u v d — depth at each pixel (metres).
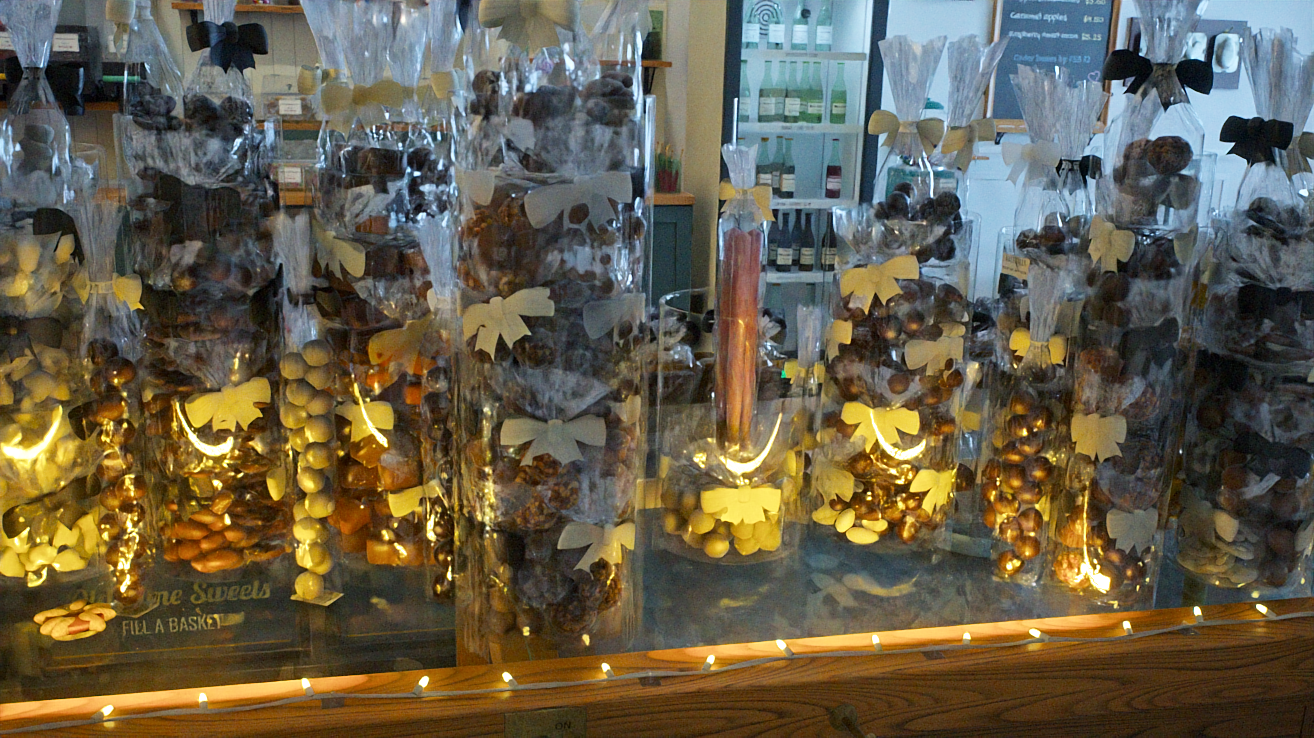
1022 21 5.237
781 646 0.826
